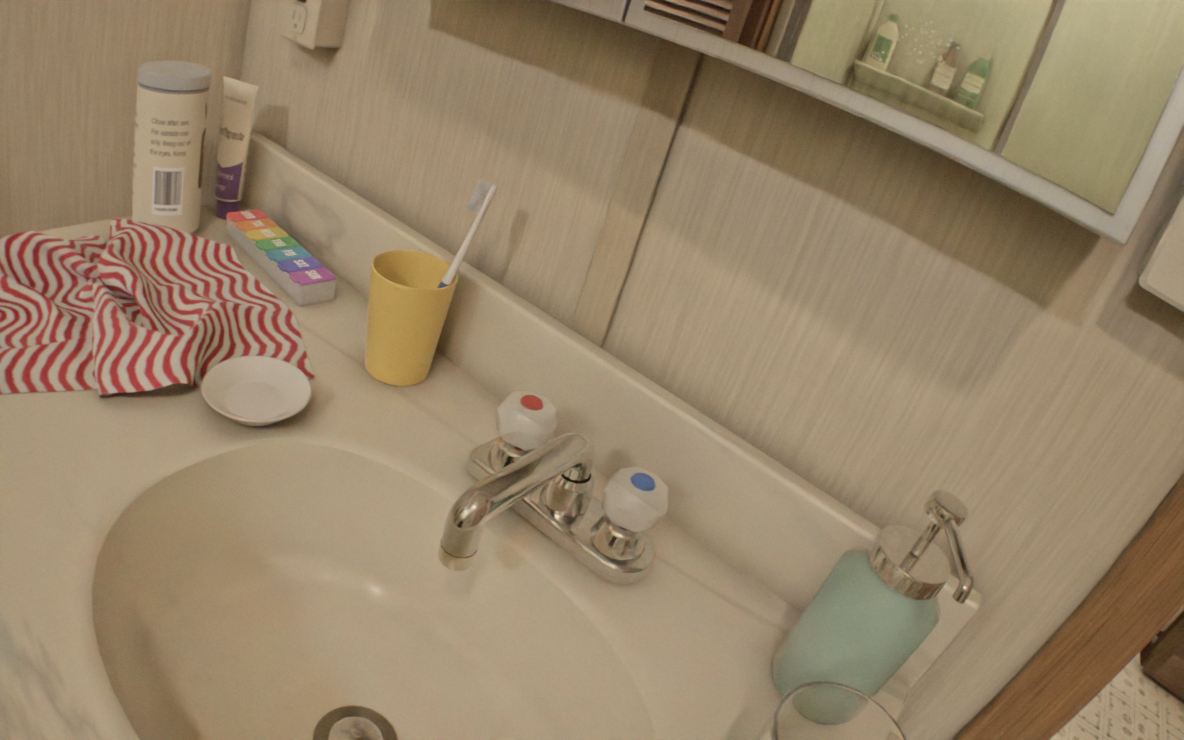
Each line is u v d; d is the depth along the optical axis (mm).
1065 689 423
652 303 572
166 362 513
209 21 777
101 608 382
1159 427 367
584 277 606
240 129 757
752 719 427
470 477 555
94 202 779
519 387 640
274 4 776
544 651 506
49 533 383
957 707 490
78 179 747
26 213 712
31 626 329
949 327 438
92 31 669
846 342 484
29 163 687
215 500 509
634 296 581
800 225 483
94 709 307
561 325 611
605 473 606
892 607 389
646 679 436
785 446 532
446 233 691
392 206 729
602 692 463
